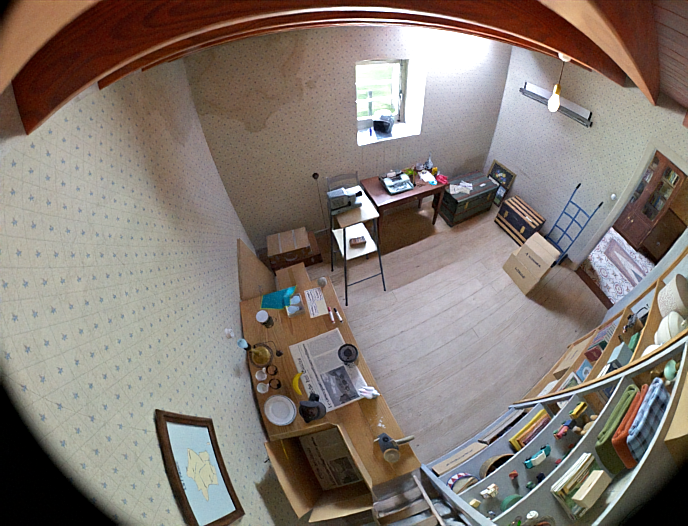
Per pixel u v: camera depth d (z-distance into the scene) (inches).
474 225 126.02
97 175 16.25
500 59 98.86
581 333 68.13
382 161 109.56
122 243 19.73
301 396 40.71
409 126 115.01
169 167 39.41
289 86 72.00
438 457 42.82
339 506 15.14
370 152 103.62
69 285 8.31
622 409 11.62
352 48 72.27
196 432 15.15
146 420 9.24
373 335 81.53
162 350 19.78
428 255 111.34
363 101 103.15
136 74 25.34
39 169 6.01
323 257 110.88
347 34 68.29
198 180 56.34
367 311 89.66
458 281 99.17
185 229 41.79
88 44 5.61
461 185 120.03
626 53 5.52
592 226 82.11
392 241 118.67
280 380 43.27
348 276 102.86
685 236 31.26
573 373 42.03
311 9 13.83
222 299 49.65
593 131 71.77
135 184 25.66
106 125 18.16
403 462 28.24
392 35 74.15
